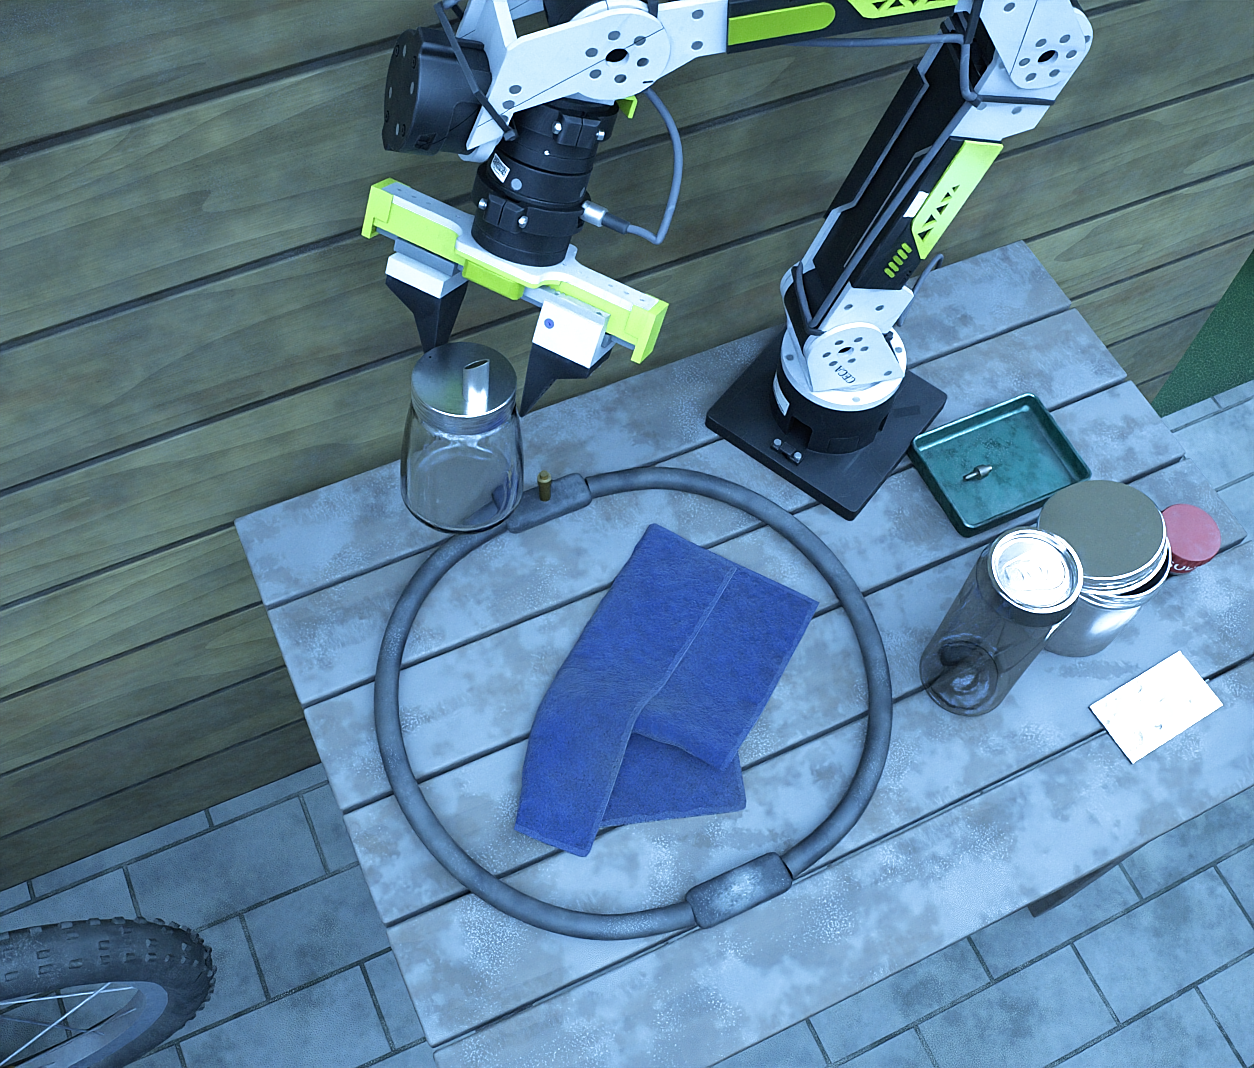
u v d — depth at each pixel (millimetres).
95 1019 1377
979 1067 1391
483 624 946
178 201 750
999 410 1044
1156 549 857
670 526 993
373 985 1409
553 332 745
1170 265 1415
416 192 766
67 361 816
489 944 836
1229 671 953
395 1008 1398
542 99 649
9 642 1044
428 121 651
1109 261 1342
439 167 820
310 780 1518
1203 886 1497
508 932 840
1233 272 1508
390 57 731
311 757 1504
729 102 887
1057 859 878
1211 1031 1416
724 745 885
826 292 891
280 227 803
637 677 916
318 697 916
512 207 698
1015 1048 1402
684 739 882
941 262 1157
